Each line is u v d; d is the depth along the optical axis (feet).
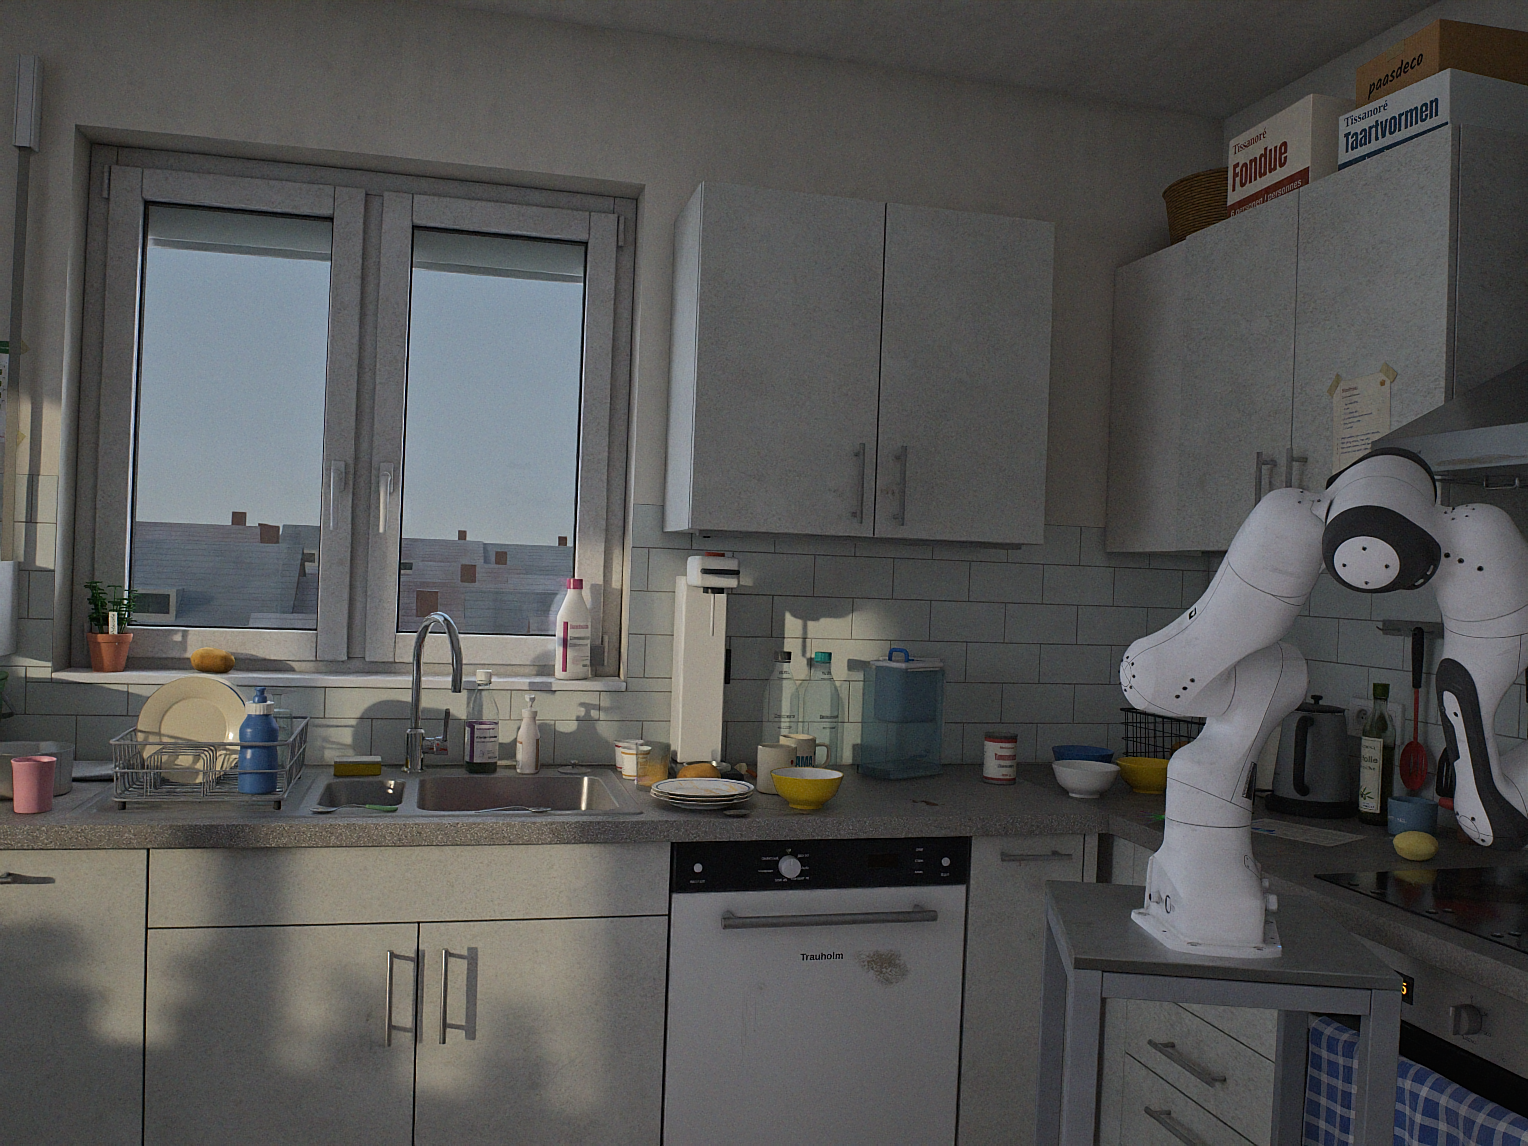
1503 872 6.668
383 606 9.241
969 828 7.886
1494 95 7.114
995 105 10.057
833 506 8.623
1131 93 10.111
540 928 7.350
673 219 9.411
